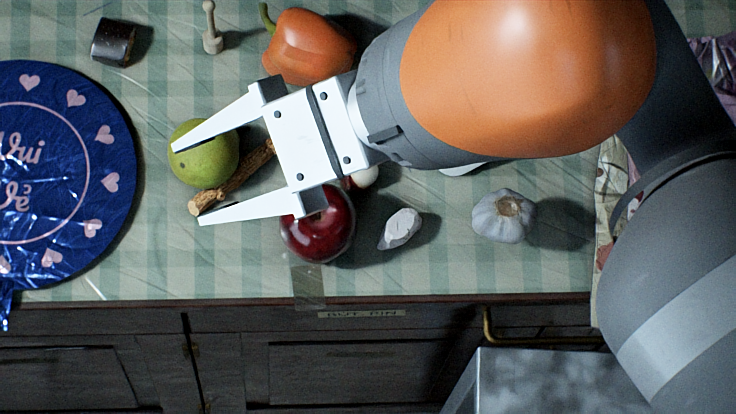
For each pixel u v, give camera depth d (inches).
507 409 69.54
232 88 69.47
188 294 67.10
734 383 37.73
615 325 39.47
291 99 47.08
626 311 39.00
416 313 71.60
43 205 67.23
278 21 67.59
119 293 66.98
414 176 68.82
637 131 44.12
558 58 39.27
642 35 40.24
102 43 68.61
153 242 67.59
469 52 40.67
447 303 67.72
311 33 67.14
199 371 82.79
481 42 40.34
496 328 75.03
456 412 78.81
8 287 66.33
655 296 38.41
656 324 38.47
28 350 77.15
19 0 70.07
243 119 49.38
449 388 91.09
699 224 38.42
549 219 68.59
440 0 42.41
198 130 50.80
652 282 38.46
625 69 39.63
